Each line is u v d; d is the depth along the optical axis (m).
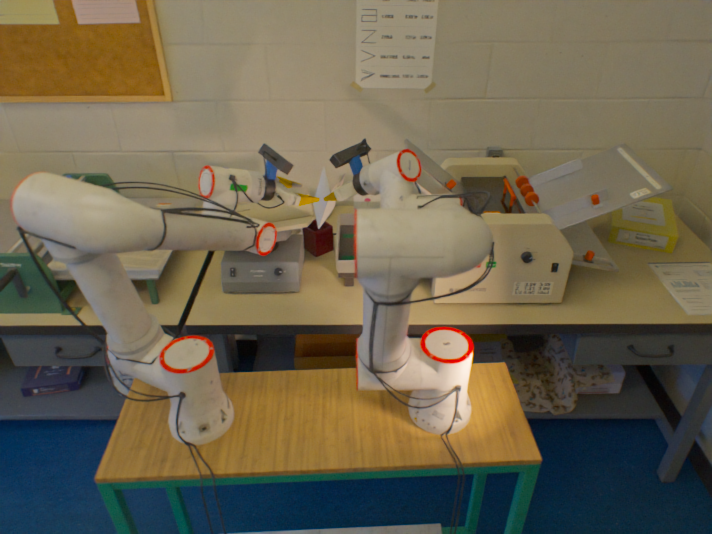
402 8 1.899
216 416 1.255
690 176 2.241
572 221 1.647
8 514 2.076
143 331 1.199
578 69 2.010
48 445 2.336
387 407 1.342
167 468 1.203
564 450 2.297
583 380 2.208
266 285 1.768
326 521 2.044
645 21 1.919
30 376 2.297
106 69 2.004
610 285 1.817
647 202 2.142
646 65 2.001
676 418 2.344
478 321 1.669
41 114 2.110
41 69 2.005
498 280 1.674
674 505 2.087
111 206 0.924
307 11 1.906
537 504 2.095
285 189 1.391
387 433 1.277
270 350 2.488
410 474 1.226
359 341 1.194
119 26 1.924
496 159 1.941
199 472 1.190
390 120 2.117
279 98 2.072
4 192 2.293
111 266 1.075
